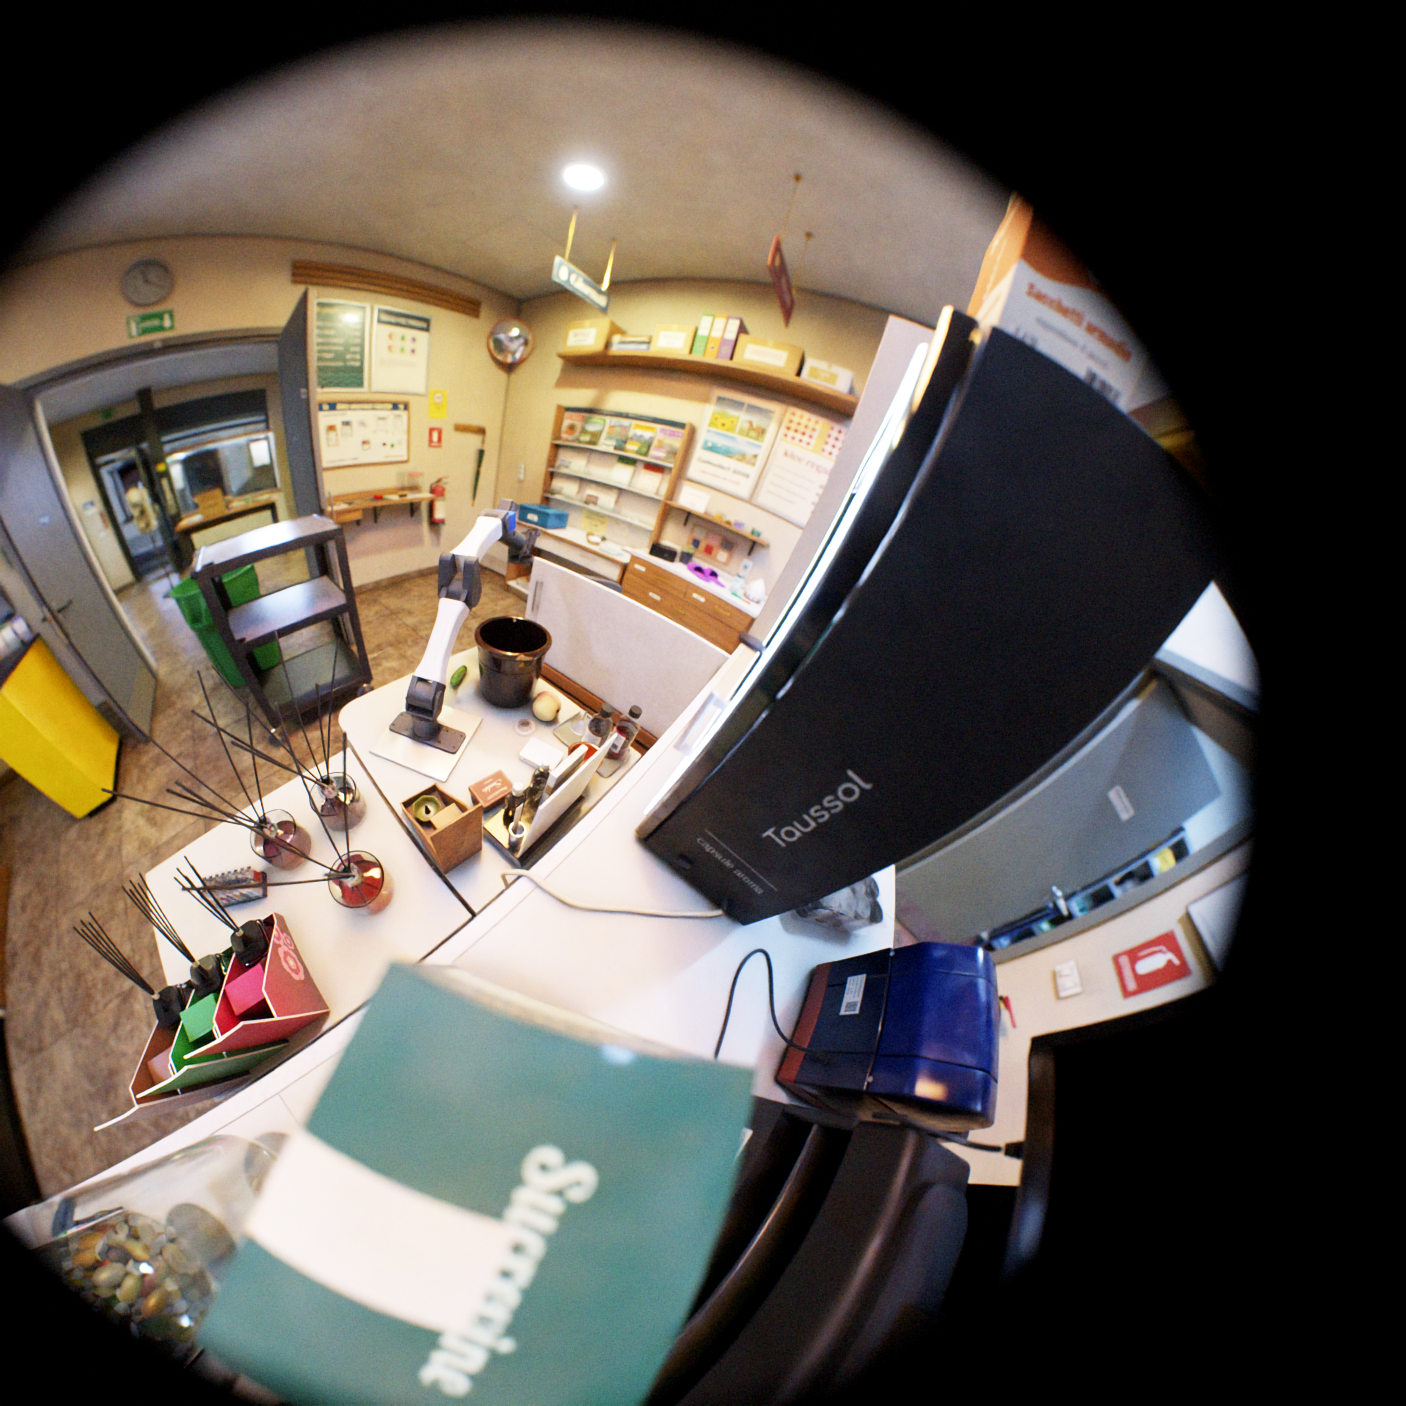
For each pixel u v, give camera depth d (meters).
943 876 0.950
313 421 1.001
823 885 0.212
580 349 1.419
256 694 1.206
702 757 0.262
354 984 0.392
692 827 0.307
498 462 2.803
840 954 0.289
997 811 0.672
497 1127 0.055
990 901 0.685
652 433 1.710
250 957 0.315
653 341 1.129
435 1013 0.077
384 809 0.622
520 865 0.570
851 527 0.109
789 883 0.241
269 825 0.431
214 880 0.380
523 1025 0.079
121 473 2.706
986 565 0.058
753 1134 0.124
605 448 1.996
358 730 0.746
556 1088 0.066
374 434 1.800
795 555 0.622
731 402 1.253
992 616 0.065
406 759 0.704
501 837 0.584
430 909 0.509
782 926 0.320
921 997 0.119
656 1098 0.064
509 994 0.181
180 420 1.874
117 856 0.787
